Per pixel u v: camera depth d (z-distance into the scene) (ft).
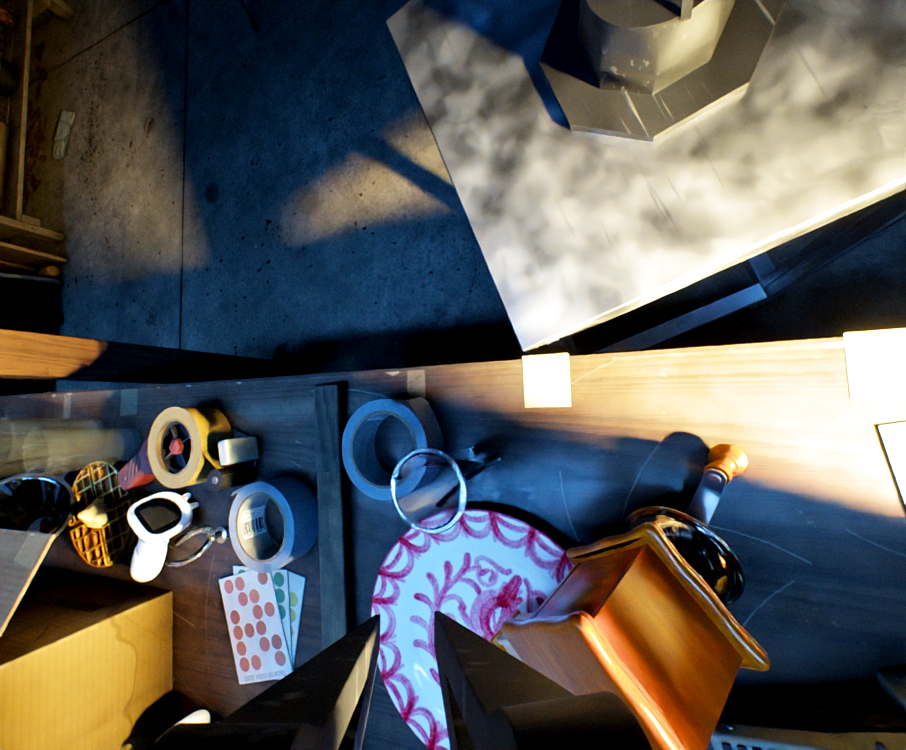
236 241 5.437
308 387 1.760
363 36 4.821
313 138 5.025
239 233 5.424
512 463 1.399
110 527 2.144
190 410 1.806
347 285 4.692
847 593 1.046
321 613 1.590
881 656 1.015
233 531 1.678
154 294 6.035
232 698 1.819
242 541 1.667
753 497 1.134
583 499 1.304
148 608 1.899
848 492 1.057
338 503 1.590
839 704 1.039
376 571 1.577
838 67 1.113
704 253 1.209
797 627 1.081
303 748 0.192
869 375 1.054
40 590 2.117
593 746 0.182
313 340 4.834
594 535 1.285
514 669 0.281
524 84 1.457
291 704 0.243
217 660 1.867
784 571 1.098
